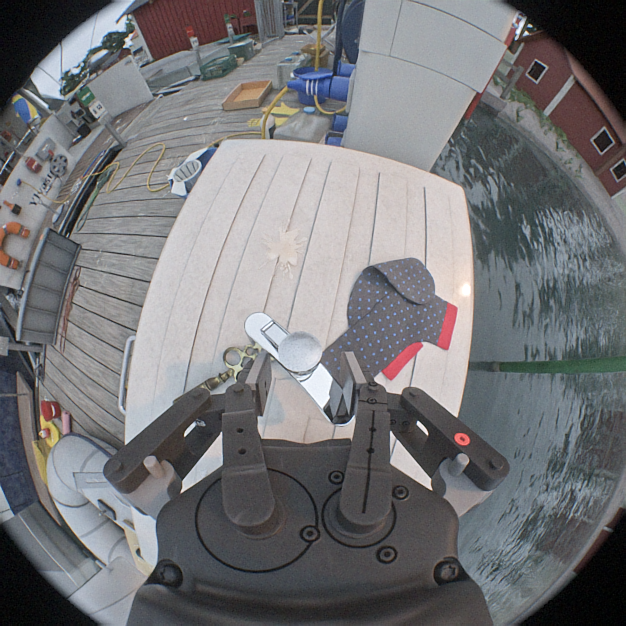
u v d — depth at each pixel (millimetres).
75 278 866
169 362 251
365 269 263
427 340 253
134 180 988
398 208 287
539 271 1359
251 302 264
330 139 434
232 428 61
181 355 253
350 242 280
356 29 265
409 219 287
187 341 256
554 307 1299
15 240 687
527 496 963
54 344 788
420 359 251
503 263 1360
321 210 285
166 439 57
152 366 253
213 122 1062
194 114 1106
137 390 246
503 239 1401
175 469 59
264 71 1249
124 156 1057
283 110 1061
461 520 1000
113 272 874
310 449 61
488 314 1288
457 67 122
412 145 328
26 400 724
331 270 270
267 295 266
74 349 802
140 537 191
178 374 249
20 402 709
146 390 247
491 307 1296
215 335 260
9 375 645
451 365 252
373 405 80
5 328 1078
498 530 912
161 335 260
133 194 964
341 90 274
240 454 54
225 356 243
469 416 1170
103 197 982
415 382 247
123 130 1179
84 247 913
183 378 248
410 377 251
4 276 629
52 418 635
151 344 258
